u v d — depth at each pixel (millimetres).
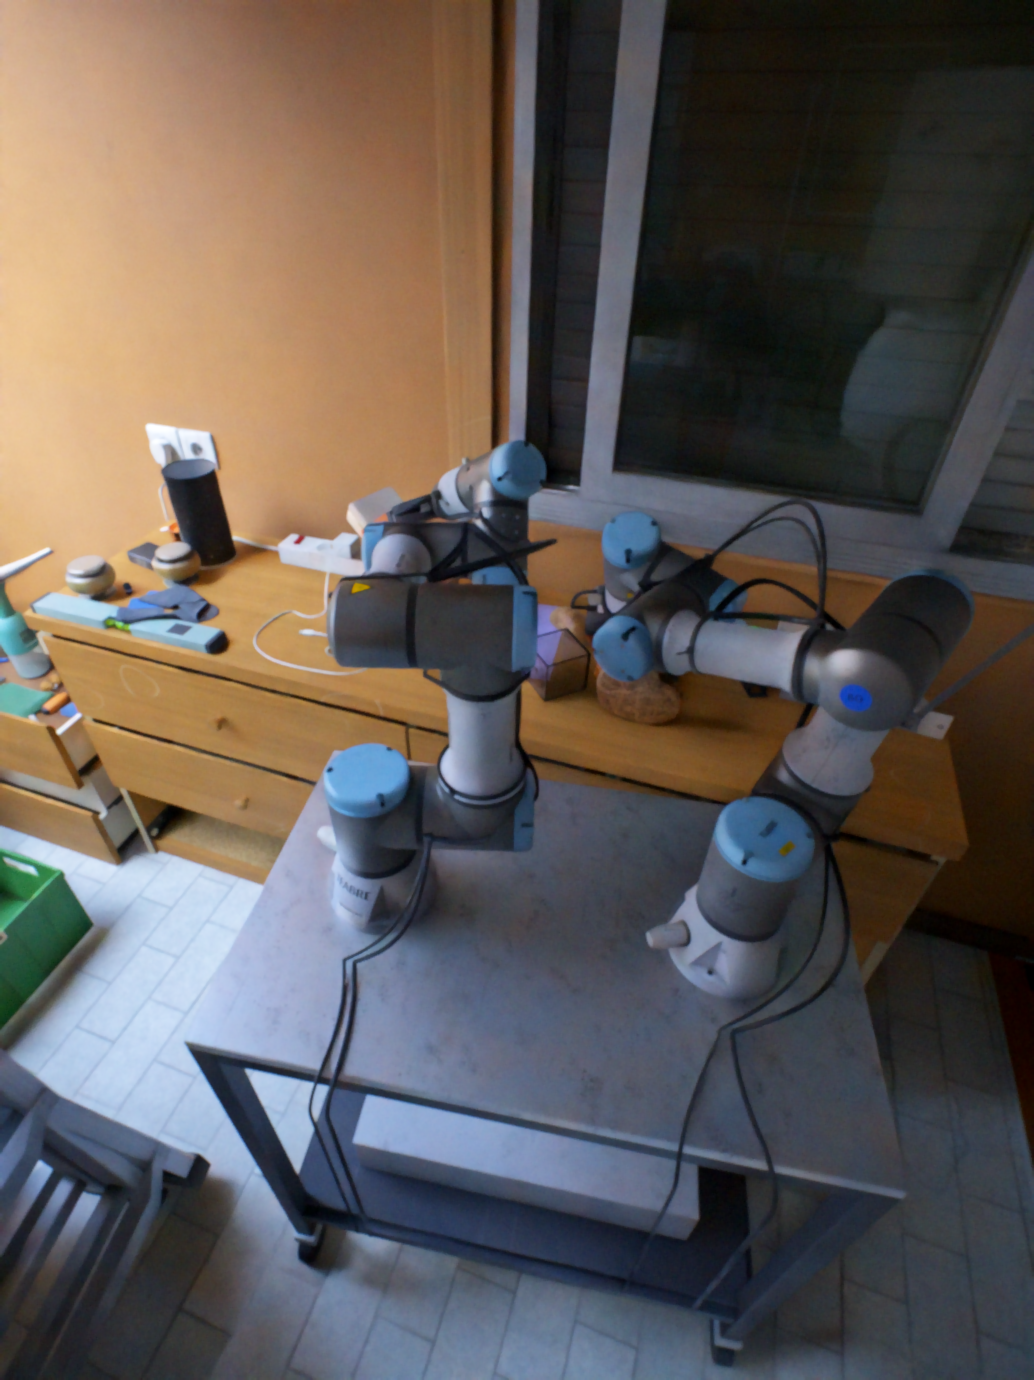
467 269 1140
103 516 1785
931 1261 1198
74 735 1617
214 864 1789
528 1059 713
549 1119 673
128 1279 1177
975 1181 1288
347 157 1114
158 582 1447
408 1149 1045
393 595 587
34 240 1387
